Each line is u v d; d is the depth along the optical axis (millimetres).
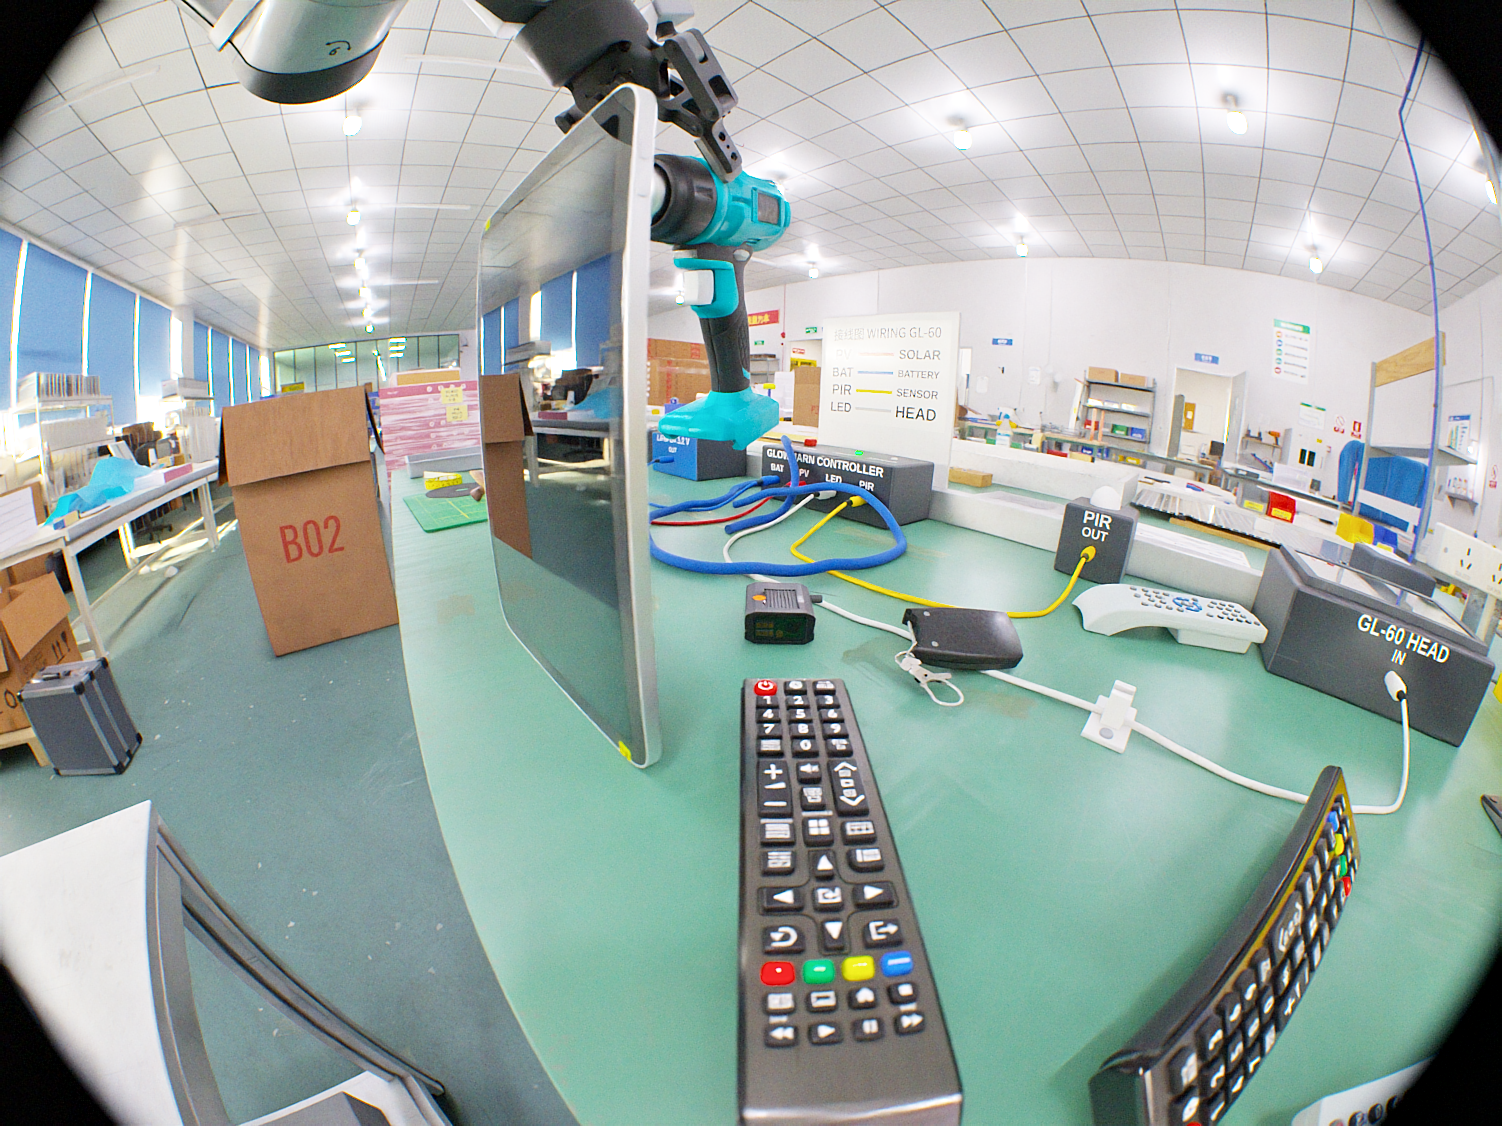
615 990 95
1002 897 120
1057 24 1457
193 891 155
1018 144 3143
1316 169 1273
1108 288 5503
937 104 2821
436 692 217
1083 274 5735
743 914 105
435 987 531
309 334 10019
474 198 4578
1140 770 165
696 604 338
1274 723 170
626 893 127
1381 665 139
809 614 280
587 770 179
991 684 243
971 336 7534
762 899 108
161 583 1866
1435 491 1828
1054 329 6380
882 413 649
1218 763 155
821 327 10032
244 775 832
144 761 675
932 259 7411
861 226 6228
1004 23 1627
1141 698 217
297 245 4241
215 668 1234
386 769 1028
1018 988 89
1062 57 1762
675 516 572
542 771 176
